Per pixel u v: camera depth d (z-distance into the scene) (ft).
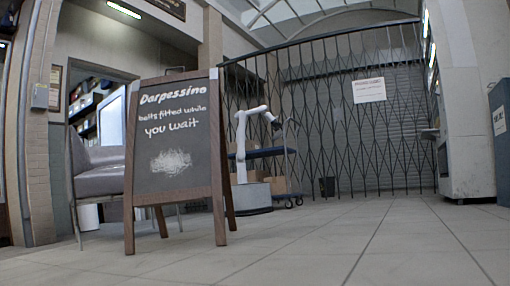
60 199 8.240
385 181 18.517
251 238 4.307
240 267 2.628
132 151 3.833
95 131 14.322
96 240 5.862
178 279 2.350
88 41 8.603
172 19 10.204
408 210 6.215
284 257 2.895
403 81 17.078
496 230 3.102
